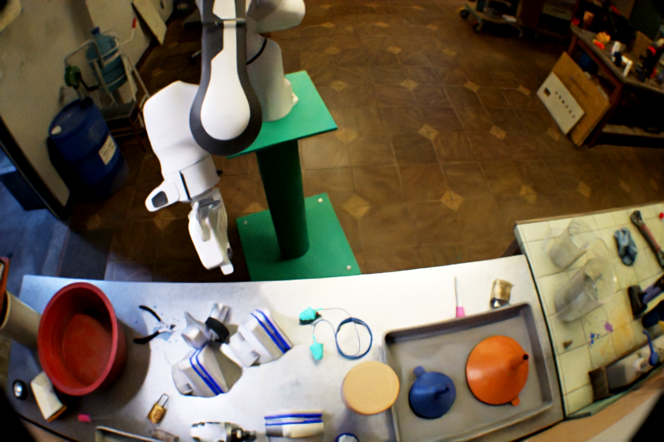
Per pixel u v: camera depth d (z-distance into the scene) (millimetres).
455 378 626
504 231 1849
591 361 612
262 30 823
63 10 1559
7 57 1107
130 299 727
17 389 484
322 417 591
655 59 1604
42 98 1530
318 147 2234
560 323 687
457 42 3181
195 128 420
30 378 548
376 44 3067
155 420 546
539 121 2460
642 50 1928
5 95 1157
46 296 704
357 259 1766
